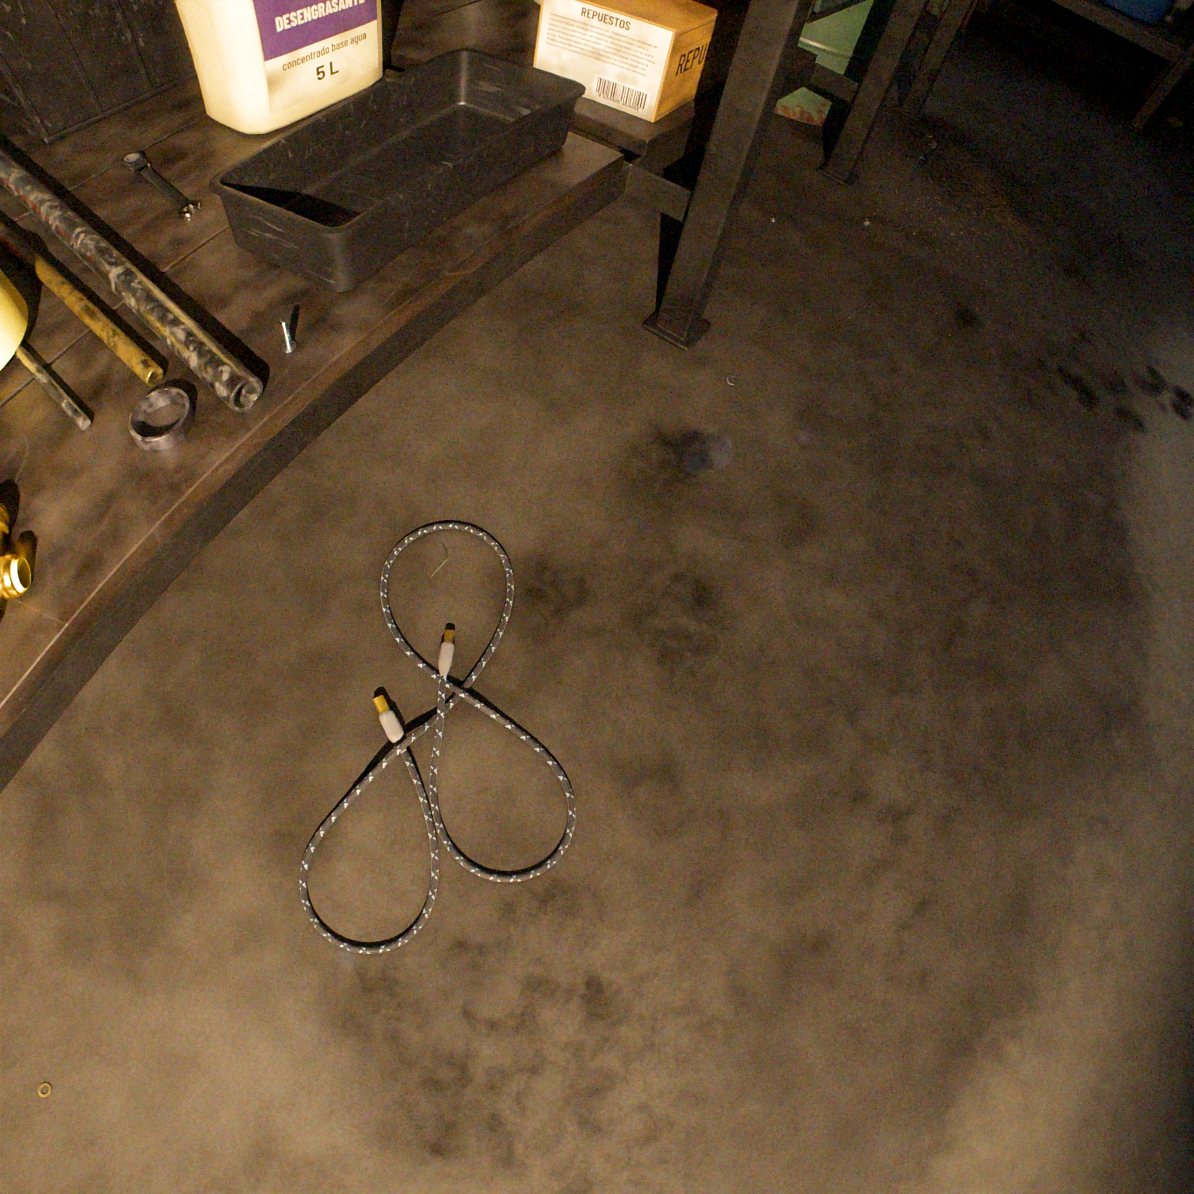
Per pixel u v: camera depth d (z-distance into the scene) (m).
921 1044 0.545
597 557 0.688
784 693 0.663
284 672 0.594
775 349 0.849
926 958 0.579
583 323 0.814
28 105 0.534
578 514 0.704
